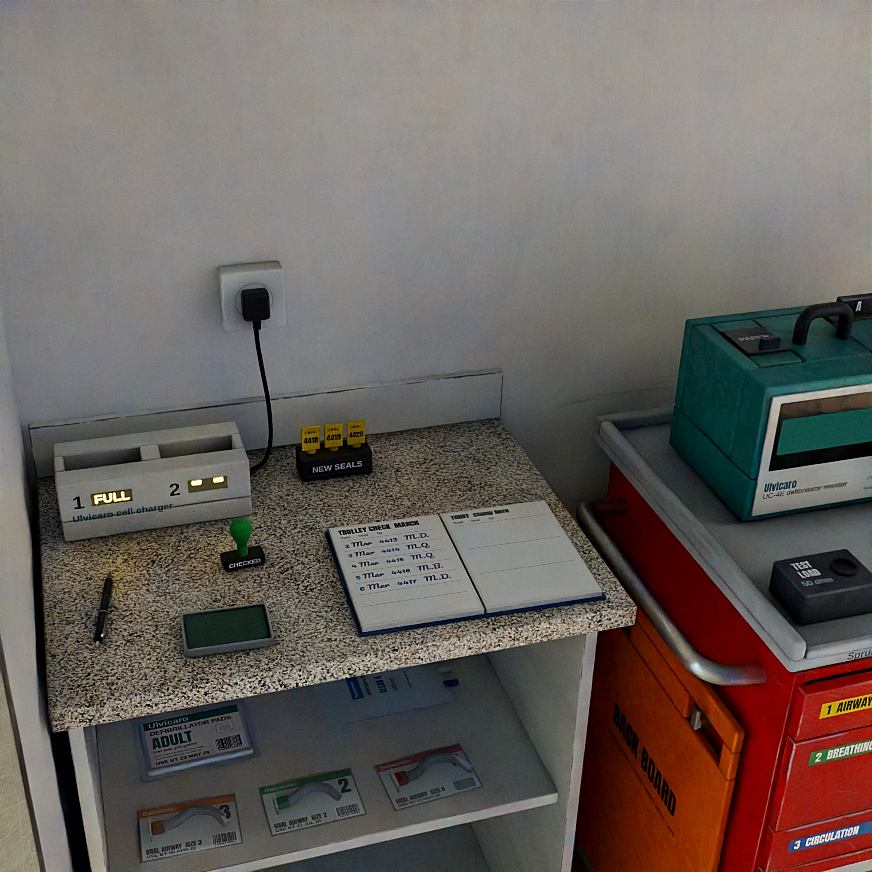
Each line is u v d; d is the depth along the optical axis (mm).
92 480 1519
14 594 1181
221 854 1624
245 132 1551
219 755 1763
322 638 1395
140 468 1546
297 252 1650
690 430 1661
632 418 1771
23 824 1015
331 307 1705
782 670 1401
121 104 1489
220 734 1799
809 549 1521
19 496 1443
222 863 1611
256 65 1515
